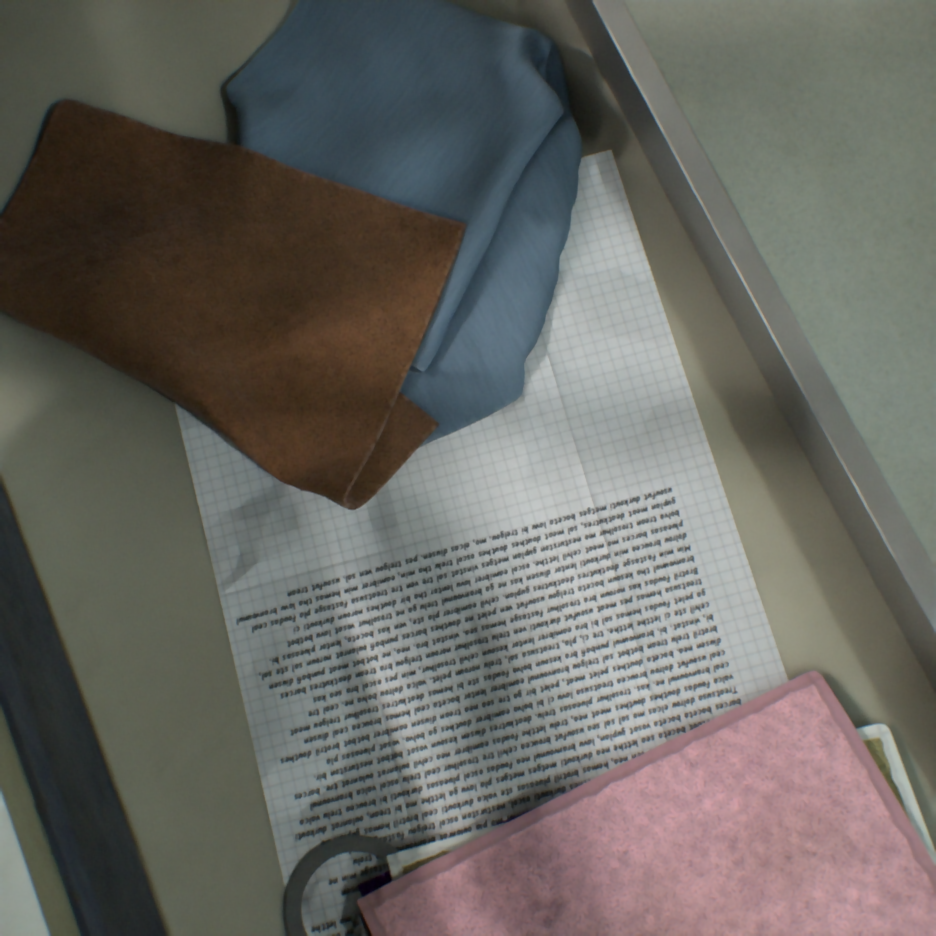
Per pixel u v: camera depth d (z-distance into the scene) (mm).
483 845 641
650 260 719
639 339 708
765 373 694
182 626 682
